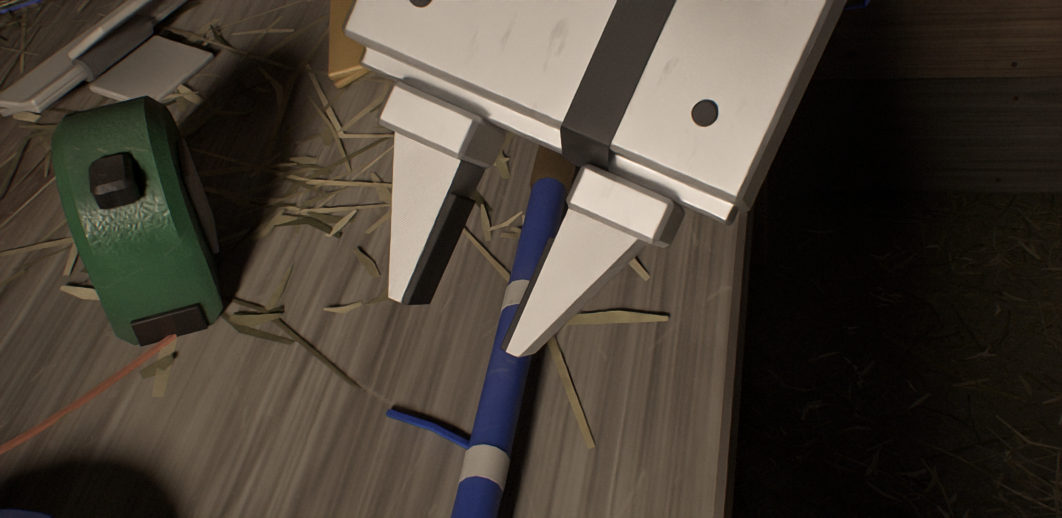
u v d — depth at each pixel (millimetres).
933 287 1667
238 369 475
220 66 625
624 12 320
